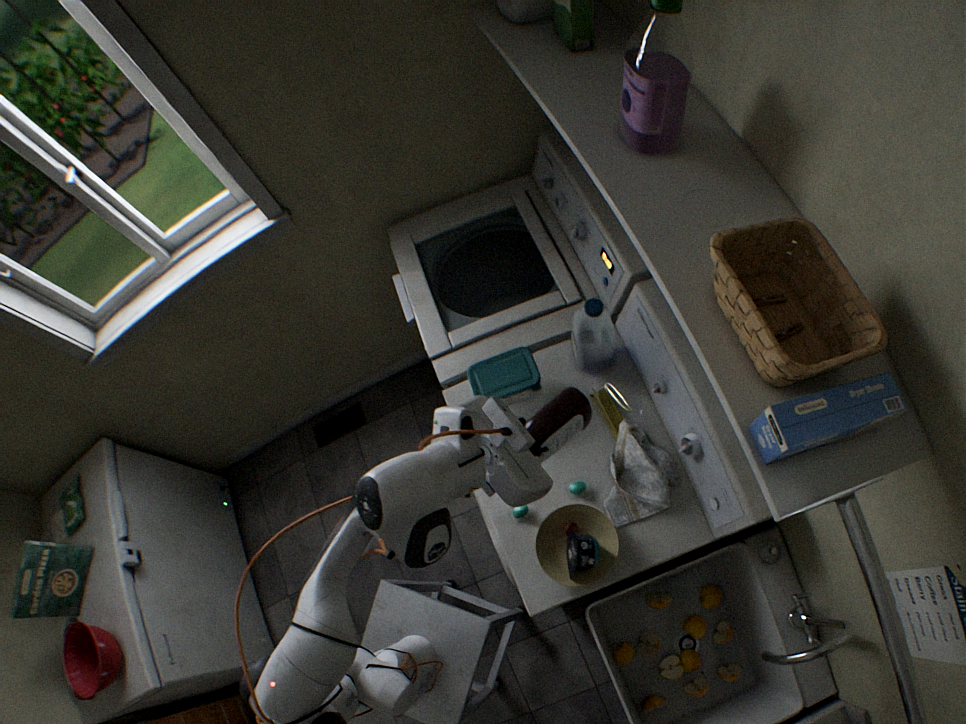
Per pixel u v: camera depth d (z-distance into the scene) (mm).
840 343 540
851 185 451
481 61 759
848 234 512
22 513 1179
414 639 1301
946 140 289
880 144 367
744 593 1349
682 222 572
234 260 1013
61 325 799
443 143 990
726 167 575
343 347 1732
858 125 374
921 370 521
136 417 1348
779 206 573
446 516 611
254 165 768
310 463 2093
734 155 576
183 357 1252
